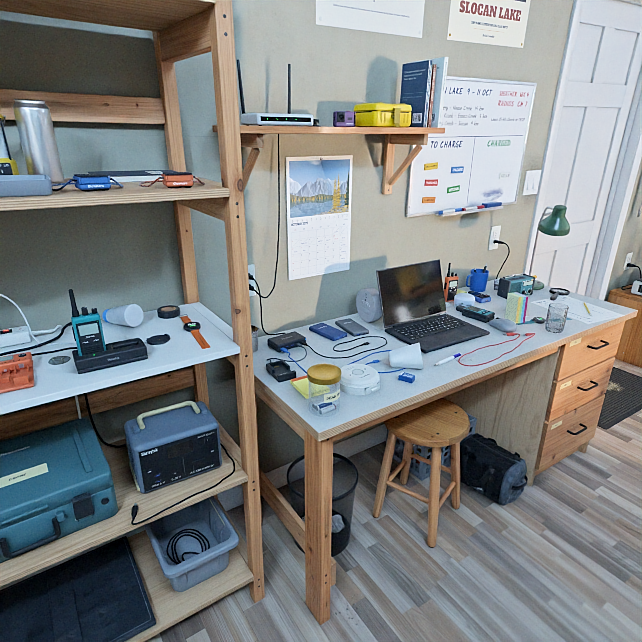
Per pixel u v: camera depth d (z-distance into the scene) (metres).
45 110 1.015
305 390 1.348
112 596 1.427
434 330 1.756
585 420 2.148
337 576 1.666
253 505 1.426
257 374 1.460
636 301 3.091
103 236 1.365
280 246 1.698
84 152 1.275
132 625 1.347
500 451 2.031
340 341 1.693
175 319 1.379
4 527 1.076
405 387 1.394
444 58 1.575
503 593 1.617
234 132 1.038
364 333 1.743
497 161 2.181
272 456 2.003
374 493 2.040
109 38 1.229
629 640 1.487
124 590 1.445
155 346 1.208
